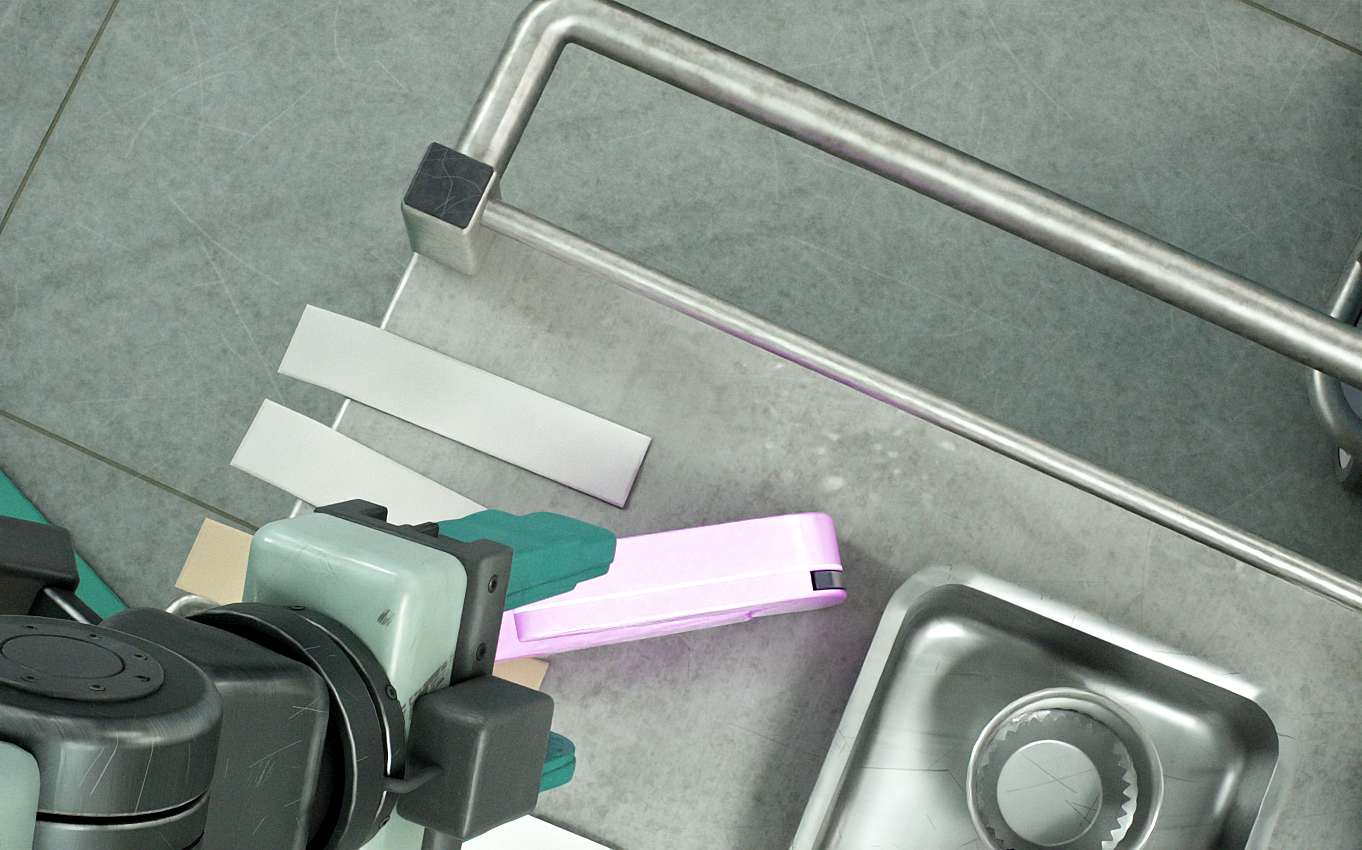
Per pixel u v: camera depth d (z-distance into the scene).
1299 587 0.940
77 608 0.702
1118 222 0.928
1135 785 0.902
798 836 0.888
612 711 0.928
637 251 1.881
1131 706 0.930
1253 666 0.935
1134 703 0.930
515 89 0.930
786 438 0.945
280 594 0.693
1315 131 1.905
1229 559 0.941
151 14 1.904
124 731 0.573
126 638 0.625
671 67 0.934
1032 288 1.881
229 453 1.852
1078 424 1.866
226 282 1.872
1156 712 0.930
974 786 0.884
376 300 1.872
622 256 0.905
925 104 1.902
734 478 0.943
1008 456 0.899
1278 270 1.887
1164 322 1.879
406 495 0.939
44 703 0.574
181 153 1.887
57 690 0.579
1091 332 1.877
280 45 1.901
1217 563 0.941
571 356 0.949
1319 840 0.925
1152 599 0.938
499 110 0.928
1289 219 1.893
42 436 1.852
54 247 1.874
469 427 0.943
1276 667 0.935
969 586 0.903
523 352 0.949
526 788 0.709
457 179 0.899
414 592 0.680
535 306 0.952
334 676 0.658
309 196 1.883
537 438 0.943
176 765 0.583
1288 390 1.872
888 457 0.945
